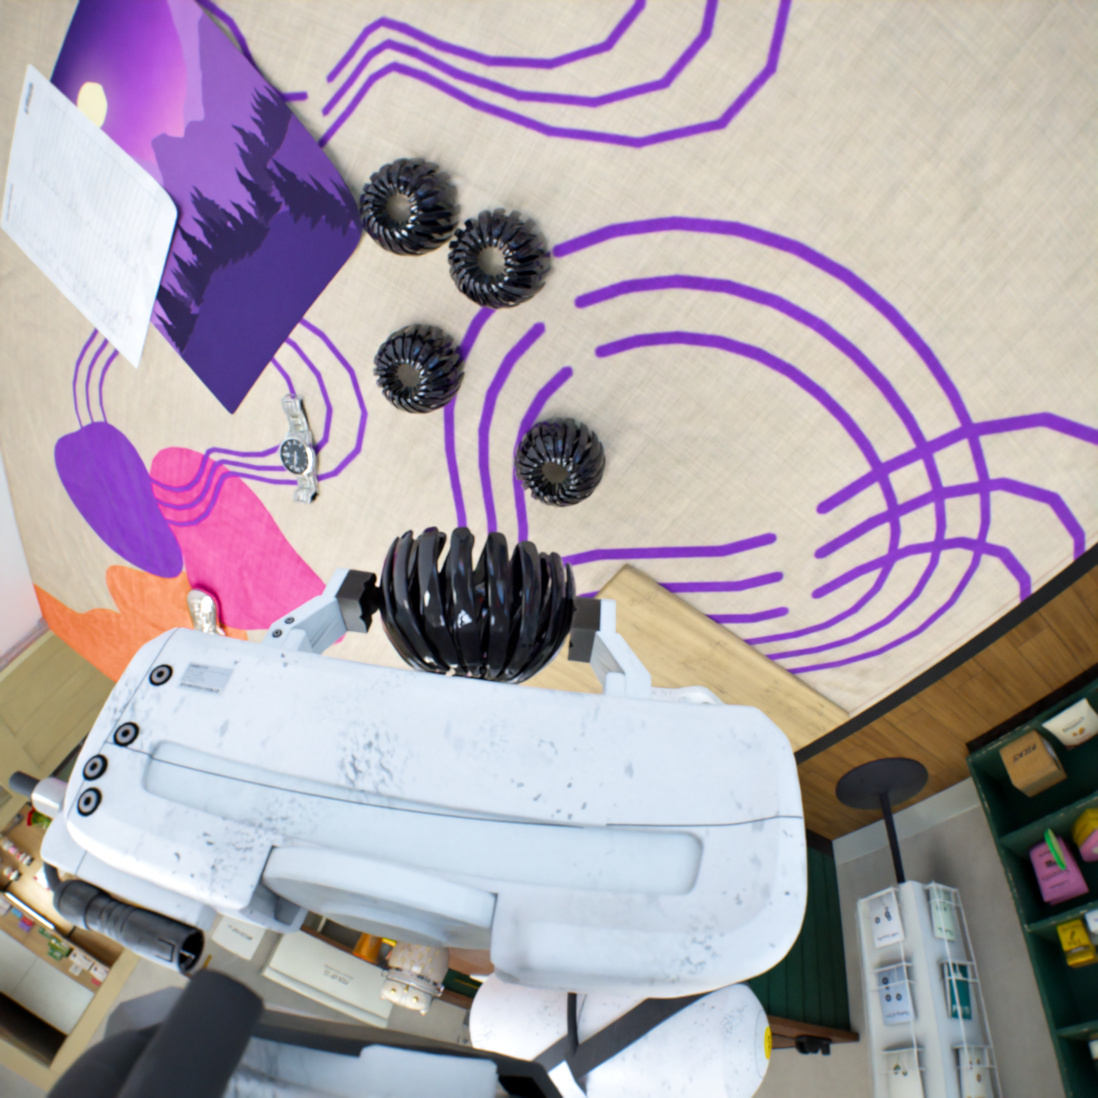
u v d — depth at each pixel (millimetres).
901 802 1863
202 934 98
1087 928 922
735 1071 246
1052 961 976
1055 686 1376
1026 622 1284
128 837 96
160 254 407
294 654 144
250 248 393
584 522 476
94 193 383
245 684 134
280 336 437
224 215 379
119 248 414
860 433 368
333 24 278
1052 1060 853
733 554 457
